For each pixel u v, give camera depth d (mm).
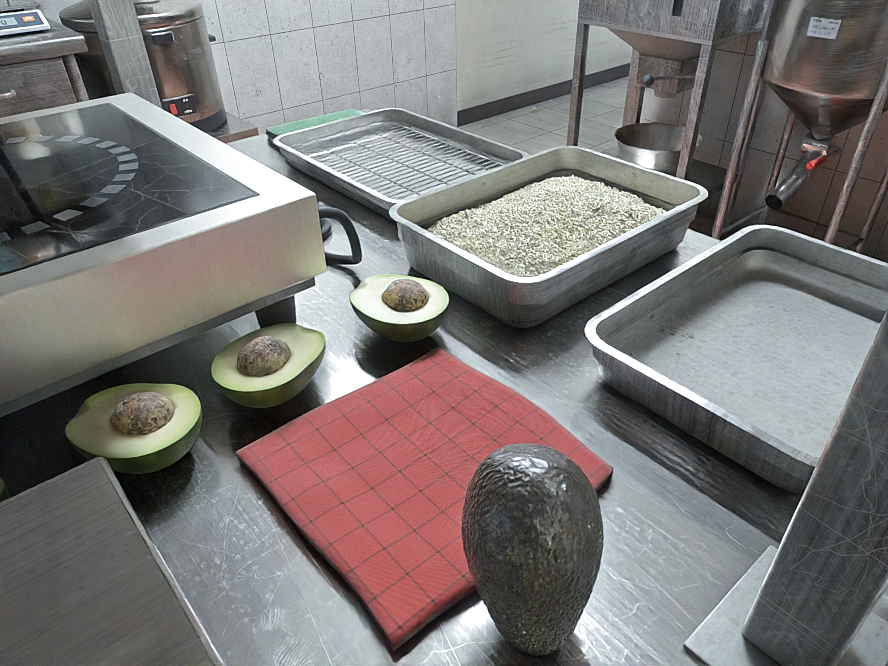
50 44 1619
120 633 277
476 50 3341
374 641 336
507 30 3419
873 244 2125
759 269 627
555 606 294
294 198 492
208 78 2062
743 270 623
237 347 487
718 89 2315
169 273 448
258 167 545
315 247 521
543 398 488
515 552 287
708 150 2436
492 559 294
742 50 2199
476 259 542
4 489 378
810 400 479
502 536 290
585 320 571
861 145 1639
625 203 665
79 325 422
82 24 1830
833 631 283
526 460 302
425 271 624
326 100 2902
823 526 266
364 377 512
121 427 411
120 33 759
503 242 608
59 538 317
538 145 3228
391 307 527
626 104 2625
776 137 2227
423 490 410
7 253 426
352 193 772
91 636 276
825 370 507
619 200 675
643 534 387
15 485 427
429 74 3212
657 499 408
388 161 891
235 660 329
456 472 421
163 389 448
